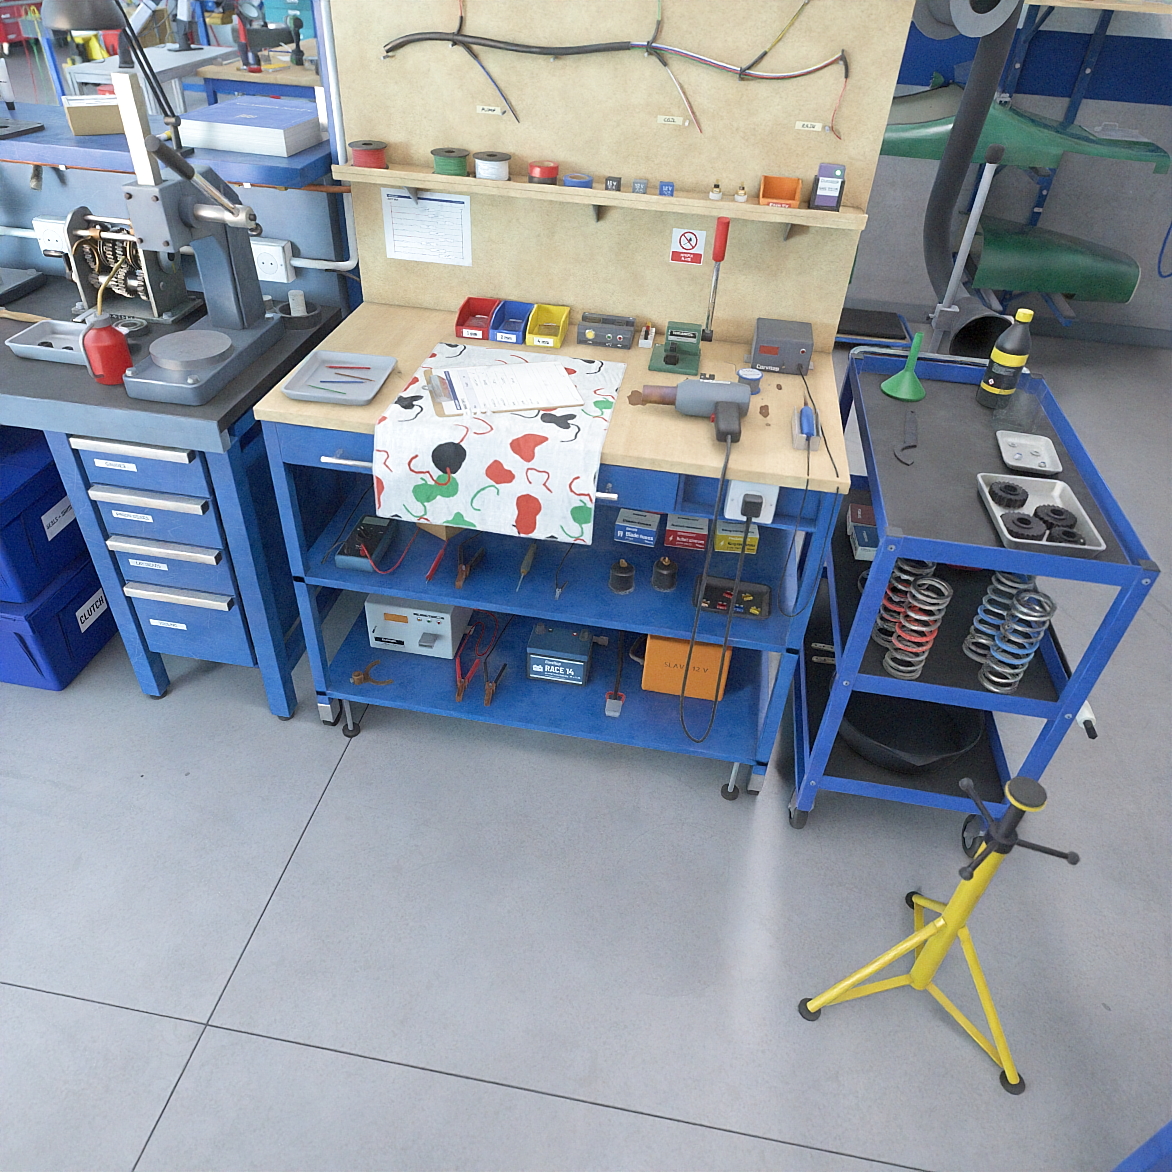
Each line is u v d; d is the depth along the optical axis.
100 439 1.722
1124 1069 1.617
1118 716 2.351
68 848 1.878
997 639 1.642
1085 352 4.398
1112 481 3.367
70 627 2.211
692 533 1.981
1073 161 4.048
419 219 1.910
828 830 2.011
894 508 1.587
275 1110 1.495
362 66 1.743
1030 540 1.471
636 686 2.141
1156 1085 1.598
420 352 1.837
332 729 2.181
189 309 2.043
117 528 1.880
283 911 1.786
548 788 2.067
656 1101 1.535
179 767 2.064
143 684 2.195
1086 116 3.934
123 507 1.839
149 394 1.682
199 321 1.898
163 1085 1.518
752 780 2.017
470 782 2.070
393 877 1.860
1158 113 3.882
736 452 1.561
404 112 1.782
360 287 2.114
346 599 2.584
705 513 1.612
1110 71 3.819
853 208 1.739
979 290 3.823
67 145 1.878
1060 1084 1.591
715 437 1.602
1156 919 1.869
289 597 2.191
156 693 2.208
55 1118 1.469
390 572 1.885
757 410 1.698
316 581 1.863
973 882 1.451
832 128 1.665
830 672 2.141
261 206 2.002
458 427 1.578
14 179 2.063
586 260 1.904
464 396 1.672
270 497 2.015
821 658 2.172
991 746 1.973
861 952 1.776
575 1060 1.583
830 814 2.047
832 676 2.005
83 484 1.820
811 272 1.840
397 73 1.740
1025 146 3.319
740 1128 1.508
